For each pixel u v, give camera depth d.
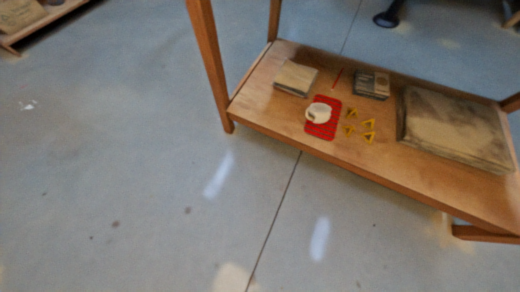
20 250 0.698
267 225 0.730
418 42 1.284
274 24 0.886
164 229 0.727
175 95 1.069
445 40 1.291
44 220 0.748
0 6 1.129
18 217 0.755
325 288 0.632
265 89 0.793
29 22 1.261
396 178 0.597
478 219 0.563
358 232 0.714
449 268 0.656
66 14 1.515
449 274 0.647
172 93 1.077
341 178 0.819
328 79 0.818
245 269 0.661
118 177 0.833
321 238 0.706
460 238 0.693
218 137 0.929
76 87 1.110
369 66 0.856
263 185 0.808
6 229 0.734
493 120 0.644
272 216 0.746
